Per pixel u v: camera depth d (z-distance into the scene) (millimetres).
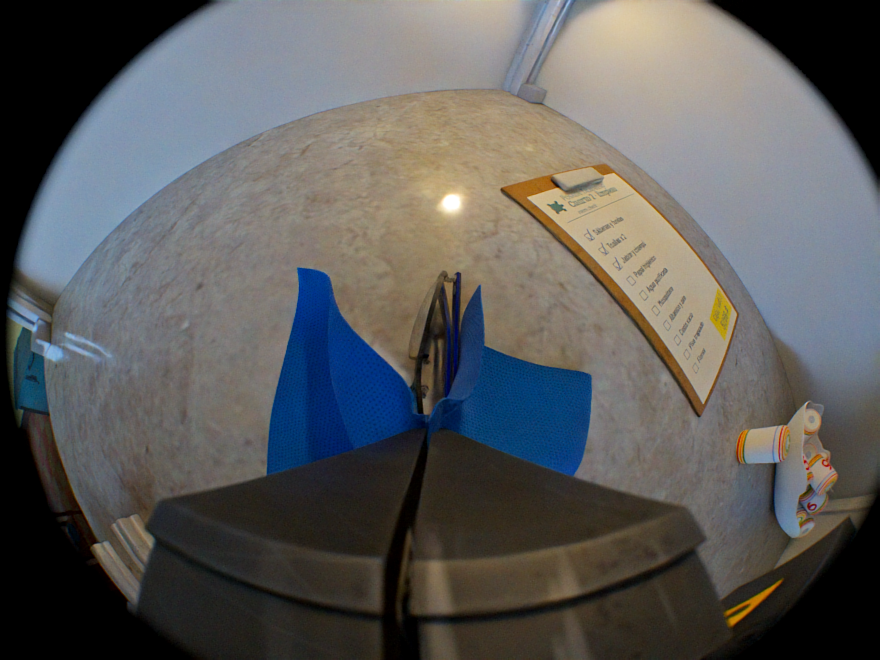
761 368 264
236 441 133
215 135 175
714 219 304
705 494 180
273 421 143
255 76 134
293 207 194
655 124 265
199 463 119
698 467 189
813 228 143
